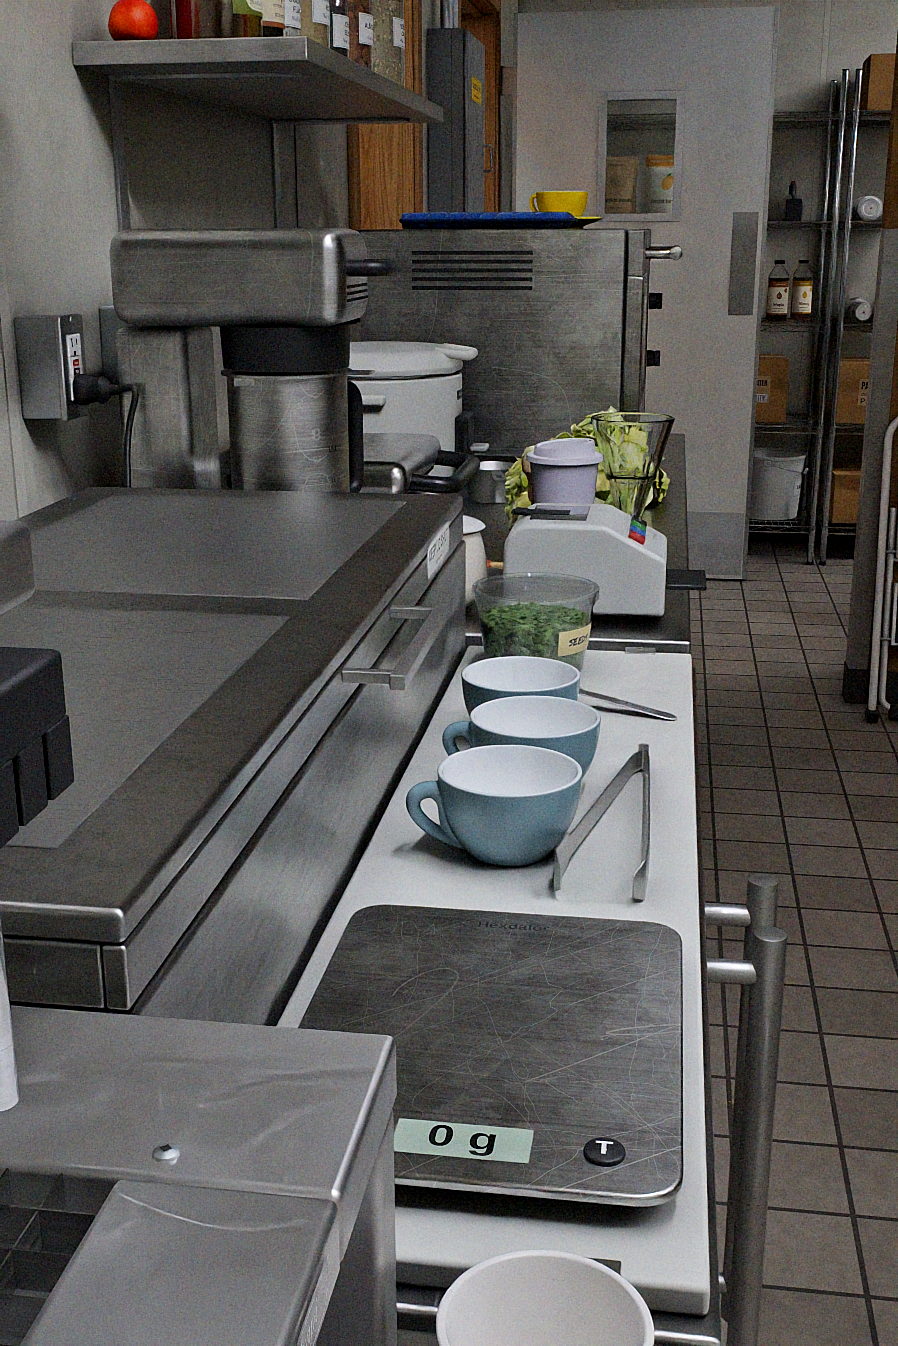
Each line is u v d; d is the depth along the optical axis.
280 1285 0.350
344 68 1.740
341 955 0.784
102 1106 0.422
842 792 3.465
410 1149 0.618
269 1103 0.424
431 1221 0.601
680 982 0.756
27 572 0.385
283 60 1.573
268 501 1.366
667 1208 0.608
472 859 0.947
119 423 1.789
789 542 6.247
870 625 4.046
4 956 0.412
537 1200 0.613
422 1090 0.661
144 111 1.828
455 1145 0.620
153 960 0.580
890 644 3.935
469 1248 0.585
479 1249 0.584
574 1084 0.665
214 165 2.111
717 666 4.472
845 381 5.680
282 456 1.519
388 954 0.785
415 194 3.701
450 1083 0.666
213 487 1.626
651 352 2.831
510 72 5.191
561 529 1.491
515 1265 0.491
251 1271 0.355
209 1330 0.336
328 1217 0.375
